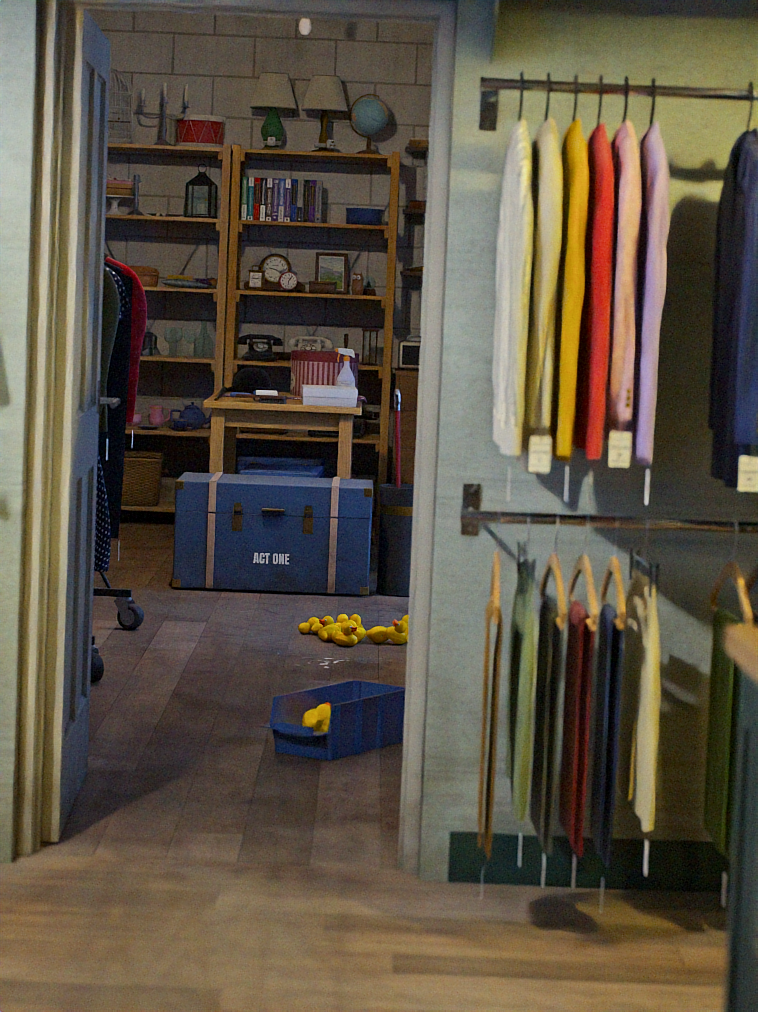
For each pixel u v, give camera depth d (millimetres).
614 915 5485
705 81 5570
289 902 5480
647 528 5280
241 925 5270
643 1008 4784
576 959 5112
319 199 13438
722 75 5569
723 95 5215
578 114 5577
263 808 6440
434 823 5721
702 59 5566
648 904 5596
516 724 5378
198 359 13364
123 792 6562
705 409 5637
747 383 5039
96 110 6242
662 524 5296
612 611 5289
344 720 7151
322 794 6643
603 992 4880
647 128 5293
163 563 11750
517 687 5365
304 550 10773
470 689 5693
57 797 5920
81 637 6583
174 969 4915
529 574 5670
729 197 5325
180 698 8051
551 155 5004
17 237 5599
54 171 5706
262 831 6173
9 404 5633
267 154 13398
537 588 5673
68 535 5885
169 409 13750
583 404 5177
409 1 5628
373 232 13754
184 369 13820
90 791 6556
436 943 5191
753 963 3104
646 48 5564
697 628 5682
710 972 5058
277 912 5390
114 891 5513
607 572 5401
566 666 5436
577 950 5182
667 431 5641
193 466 13869
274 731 7158
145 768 6889
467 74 5568
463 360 5626
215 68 13672
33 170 5625
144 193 13732
